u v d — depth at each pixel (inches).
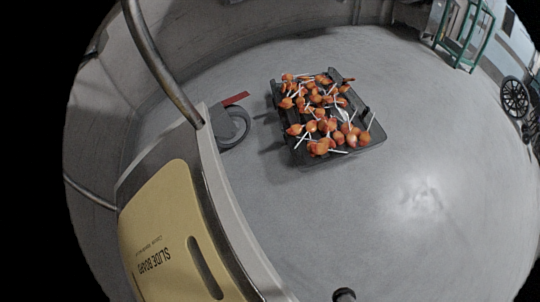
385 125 20.75
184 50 24.16
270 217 15.39
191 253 6.71
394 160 18.11
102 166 8.31
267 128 20.89
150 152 10.58
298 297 11.17
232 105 16.04
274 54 31.99
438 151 18.52
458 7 28.97
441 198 15.23
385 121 21.10
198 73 31.78
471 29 17.16
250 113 22.44
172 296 4.38
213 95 25.66
